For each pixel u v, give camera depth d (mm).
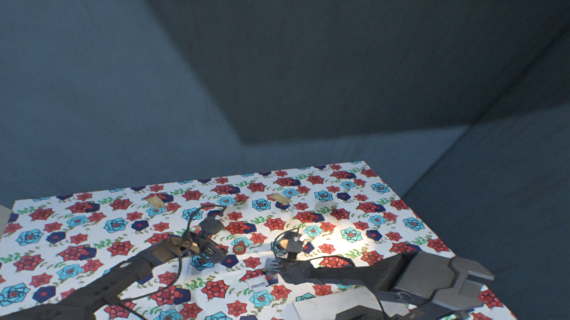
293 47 661
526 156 986
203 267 713
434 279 241
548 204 967
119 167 914
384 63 762
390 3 615
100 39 556
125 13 524
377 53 727
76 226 784
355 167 1052
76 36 542
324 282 398
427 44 736
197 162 979
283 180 975
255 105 799
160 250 365
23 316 227
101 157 855
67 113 691
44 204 836
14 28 508
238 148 958
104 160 870
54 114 686
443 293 224
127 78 642
